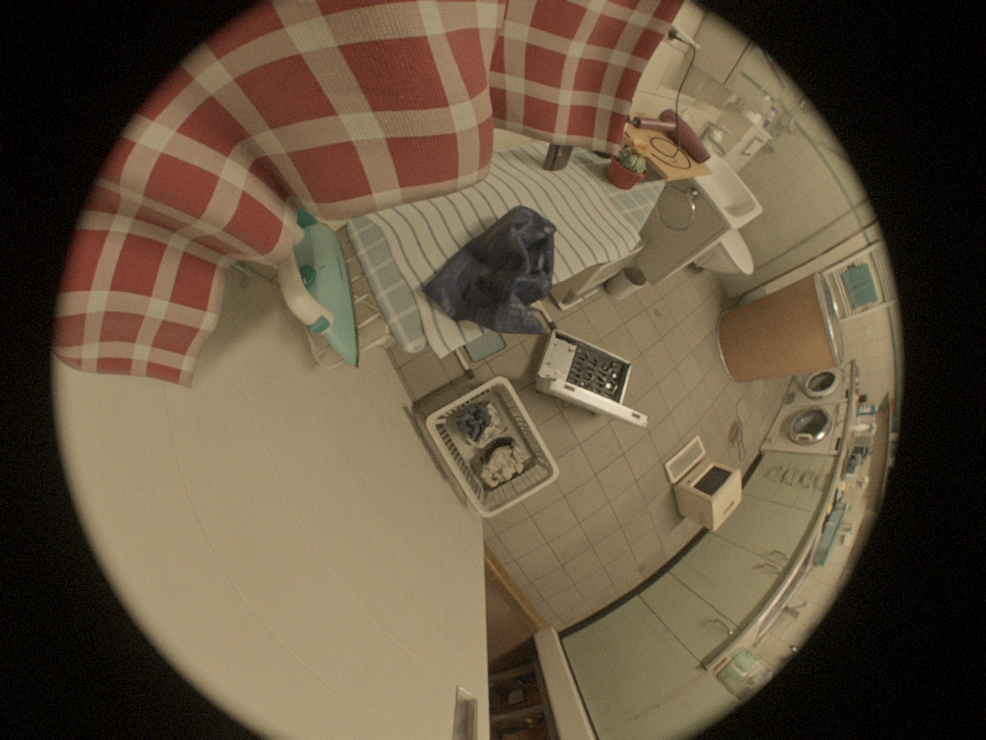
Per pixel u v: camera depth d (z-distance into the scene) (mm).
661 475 1130
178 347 63
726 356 1166
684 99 301
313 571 201
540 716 420
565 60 55
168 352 59
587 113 92
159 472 83
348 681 99
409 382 1215
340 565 248
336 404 512
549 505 1126
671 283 1294
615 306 1267
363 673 124
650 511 1100
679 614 593
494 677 820
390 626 229
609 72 59
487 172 87
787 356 670
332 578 218
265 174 51
